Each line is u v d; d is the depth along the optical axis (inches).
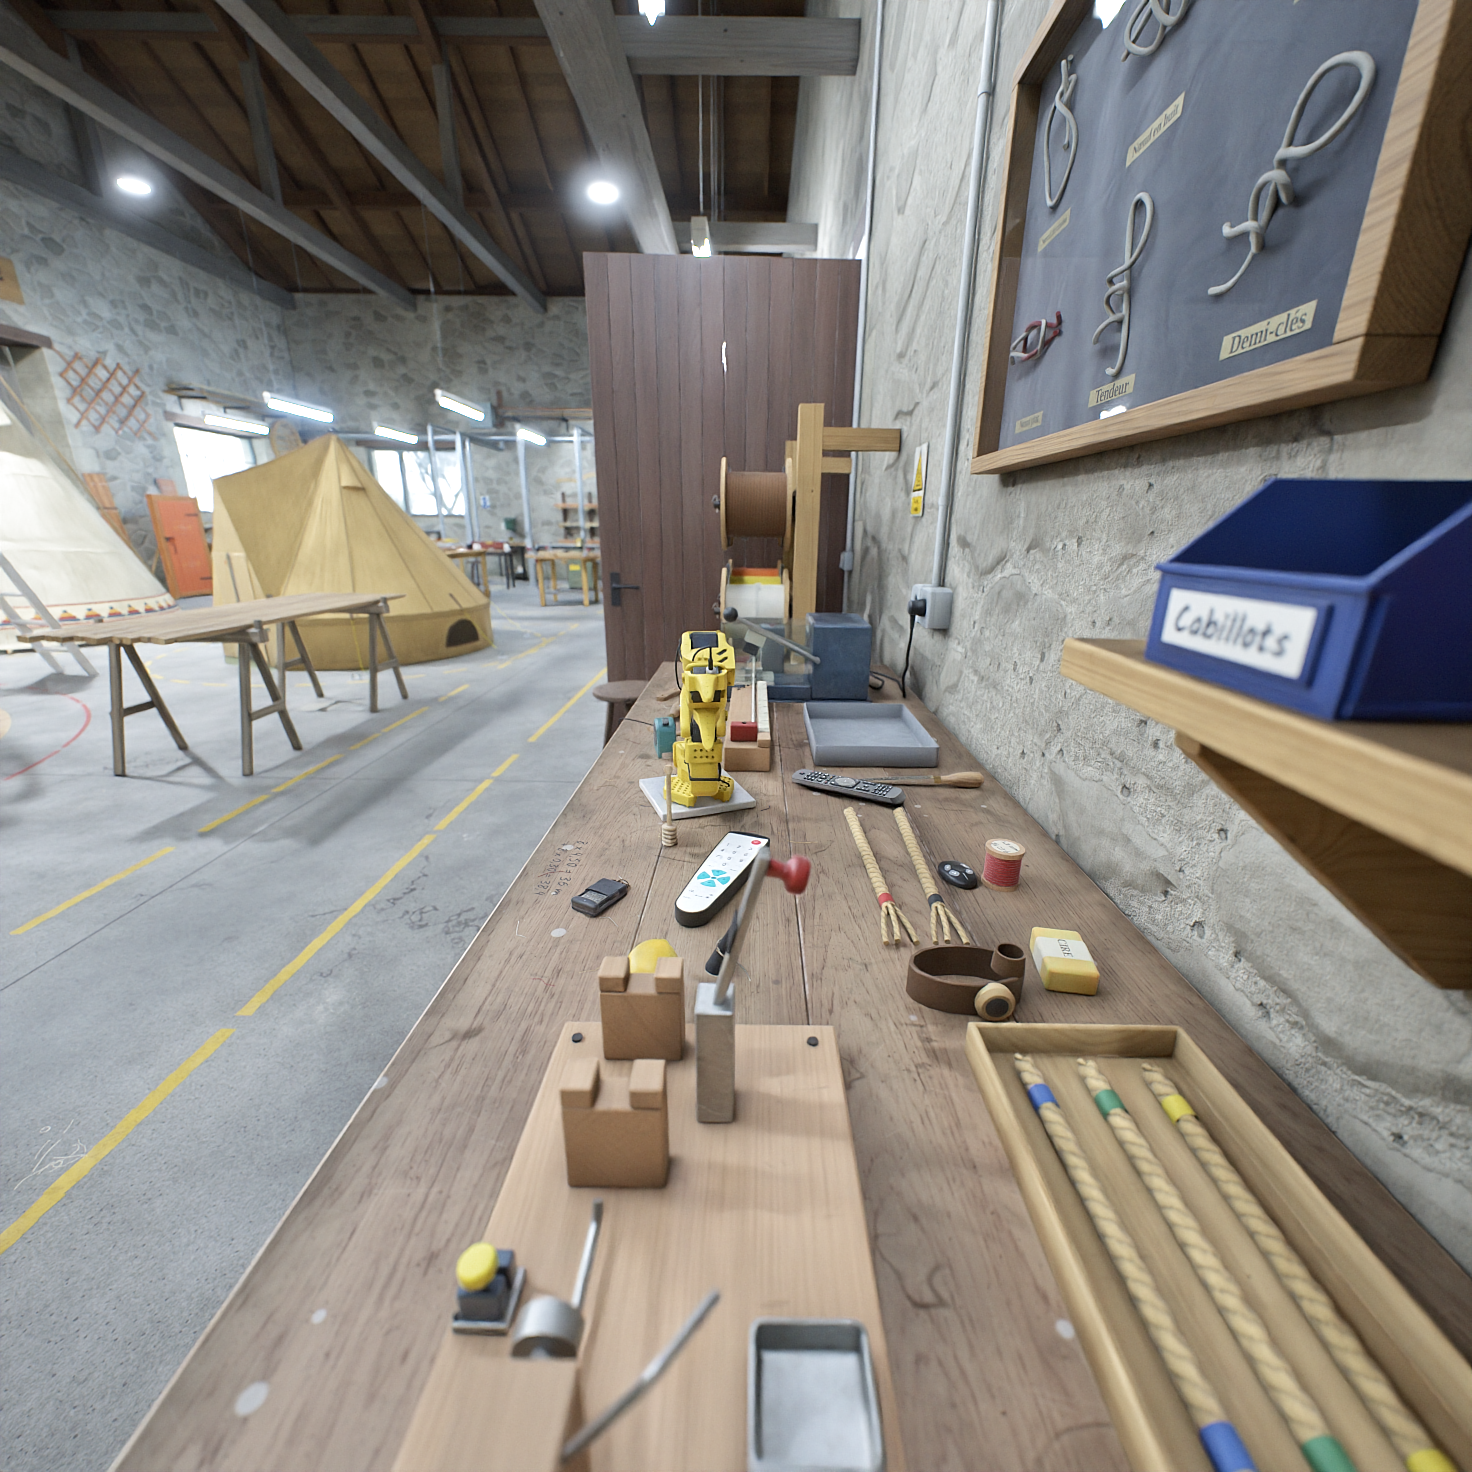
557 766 144.49
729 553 116.98
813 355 107.99
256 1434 12.12
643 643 121.50
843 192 131.35
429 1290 14.39
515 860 103.95
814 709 56.89
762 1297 13.62
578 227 507.23
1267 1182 16.86
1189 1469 11.70
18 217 361.86
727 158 453.71
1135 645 15.43
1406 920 14.33
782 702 62.73
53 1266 46.97
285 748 153.73
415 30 371.43
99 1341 42.74
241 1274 46.56
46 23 365.08
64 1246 48.26
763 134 437.86
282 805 122.98
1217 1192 16.58
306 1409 12.46
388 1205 16.16
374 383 576.58
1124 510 29.61
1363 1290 14.31
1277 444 20.99
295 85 413.69
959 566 53.34
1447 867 13.92
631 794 40.93
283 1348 13.37
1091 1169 16.62
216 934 84.54
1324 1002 19.00
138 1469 11.67
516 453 593.04
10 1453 37.65
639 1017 19.08
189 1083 62.21
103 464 409.72
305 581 232.43
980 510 48.55
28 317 367.15
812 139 212.49
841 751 45.70
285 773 138.55
